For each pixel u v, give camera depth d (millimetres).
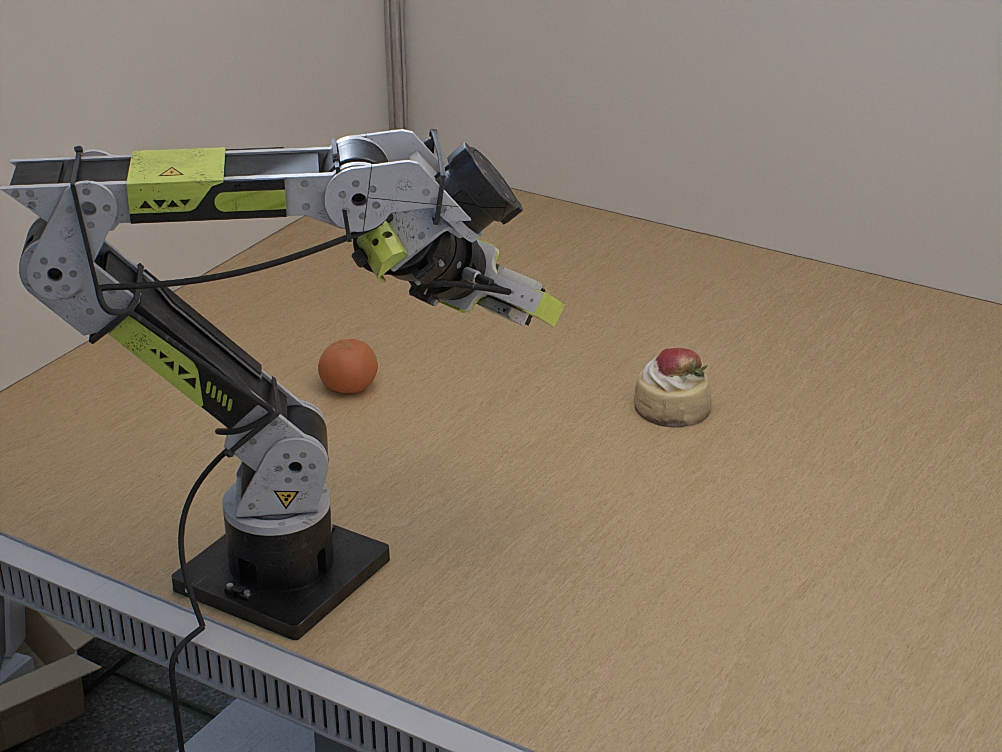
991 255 2000
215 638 1493
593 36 2161
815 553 1589
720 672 1442
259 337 1966
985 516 1639
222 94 2054
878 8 1946
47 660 2798
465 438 1771
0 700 2528
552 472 1713
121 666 2819
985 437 1763
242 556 1512
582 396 1843
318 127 2235
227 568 1551
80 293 1379
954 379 1867
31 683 2569
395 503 1668
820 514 1644
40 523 1644
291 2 2122
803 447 1749
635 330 1972
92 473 1720
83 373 1897
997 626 1492
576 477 1705
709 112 2119
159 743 2654
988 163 1954
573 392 1851
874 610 1513
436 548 1602
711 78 2097
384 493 1683
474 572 1568
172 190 1339
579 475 1708
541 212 2261
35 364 1899
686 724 1386
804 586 1545
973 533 1614
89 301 1383
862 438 1763
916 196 2019
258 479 1476
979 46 1902
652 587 1546
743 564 1575
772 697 1414
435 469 1720
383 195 1361
